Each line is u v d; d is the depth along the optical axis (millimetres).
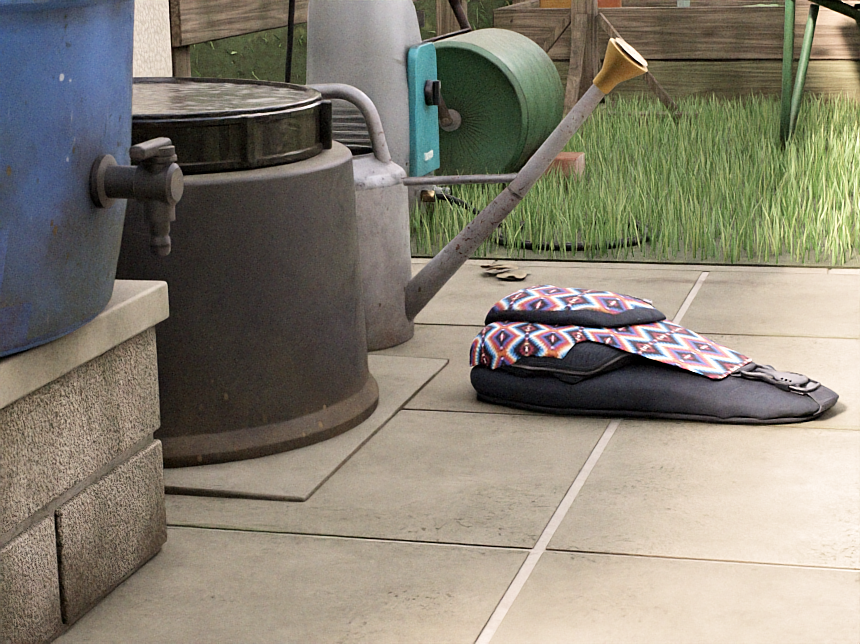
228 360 1986
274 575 1671
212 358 1977
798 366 2382
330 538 1767
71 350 1508
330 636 1526
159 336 1955
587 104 2441
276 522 1818
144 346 1676
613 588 1618
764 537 1740
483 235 2514
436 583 1641
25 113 1344
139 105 2077
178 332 1960
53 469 1506
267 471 1960
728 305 2755
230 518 1833
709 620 1541
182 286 1954
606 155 4043
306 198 2034
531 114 3790
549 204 3292
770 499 1851
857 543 1718
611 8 5341
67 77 1378
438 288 2549
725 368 2164
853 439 2052
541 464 1988
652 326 2238
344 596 1615
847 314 2676
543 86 3939
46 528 1497
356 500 1880
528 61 3926
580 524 1790
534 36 5413
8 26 1316
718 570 1656
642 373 2157
